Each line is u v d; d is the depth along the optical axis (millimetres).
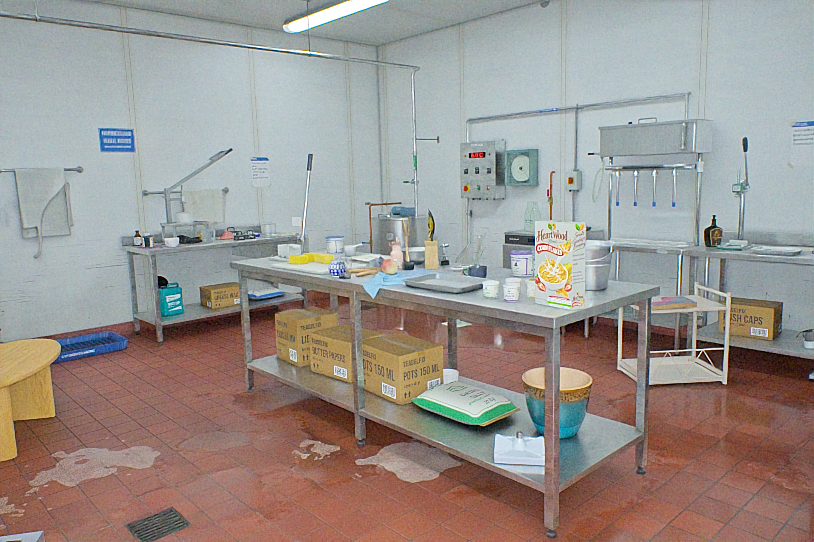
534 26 5715
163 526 2496
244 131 6281
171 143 5793
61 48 5115
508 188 6154
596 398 3740
